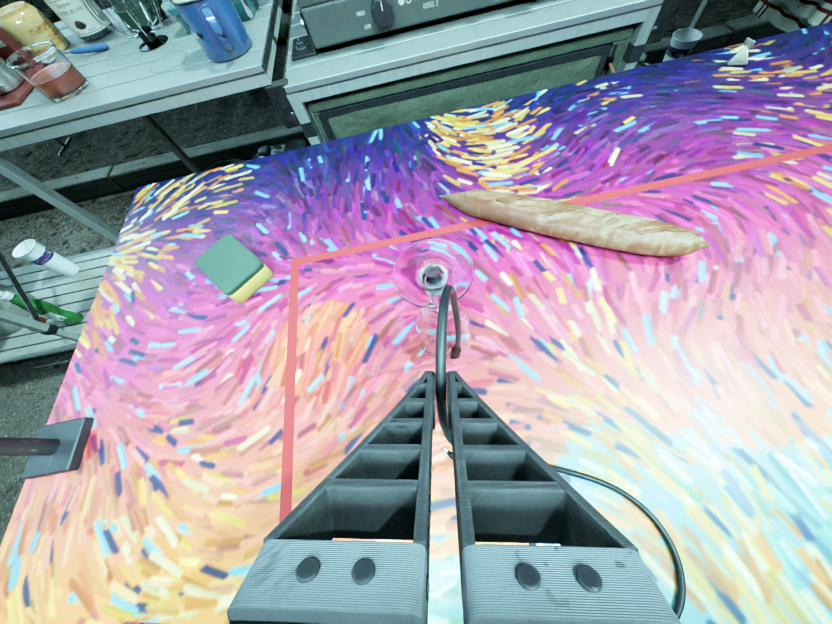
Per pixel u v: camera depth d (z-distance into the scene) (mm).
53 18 2610
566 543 76
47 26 634
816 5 722
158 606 283
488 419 105
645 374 313
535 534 78
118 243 515
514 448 90
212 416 357
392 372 351
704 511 260
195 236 497
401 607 52
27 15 608
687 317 333
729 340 317
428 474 81
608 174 436
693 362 312
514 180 456
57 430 363
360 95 591
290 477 316
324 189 504
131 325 433
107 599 290
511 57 572
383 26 528
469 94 616
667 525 259
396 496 77
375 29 549
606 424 298
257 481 319
